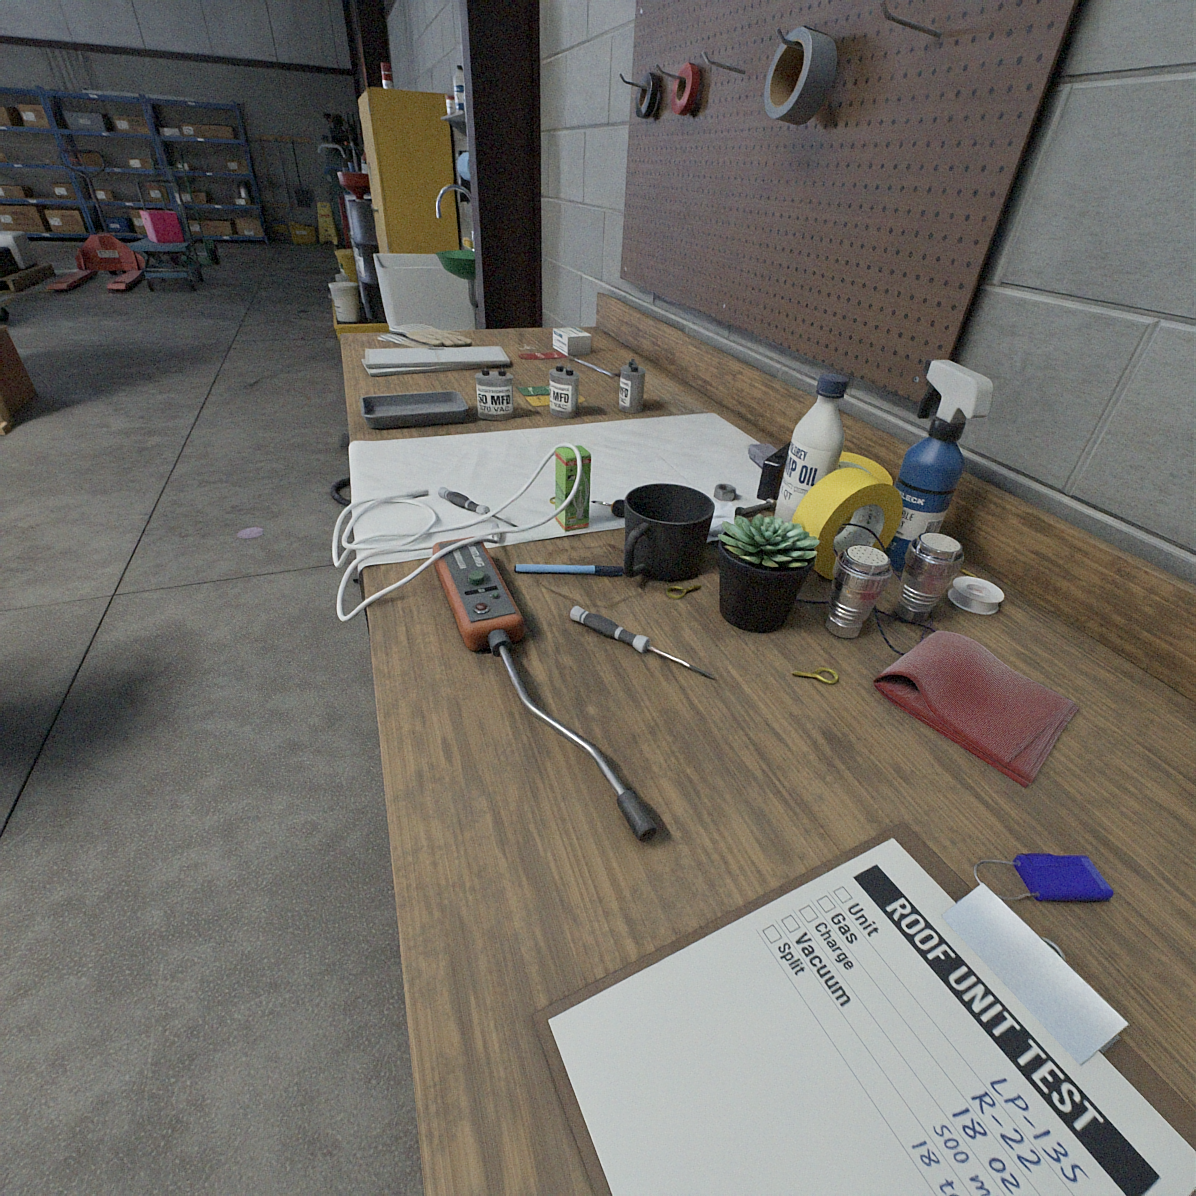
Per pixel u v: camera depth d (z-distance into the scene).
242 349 4.910
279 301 6.545
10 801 1.479
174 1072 1.061
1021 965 0.394
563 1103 0.332
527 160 2.395
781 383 1.169
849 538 0.803
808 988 0.384
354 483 0.953
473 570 0.700
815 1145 0.322
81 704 1.744
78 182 9.728
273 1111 1.024
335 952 1.233
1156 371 0.644
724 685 0.615
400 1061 1.089
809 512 0.737
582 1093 0.335
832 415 0.786
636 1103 0.333
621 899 0.430
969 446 0.859
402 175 3.807
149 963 1.201
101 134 9.083
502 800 0.492
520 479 0.992
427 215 3.966
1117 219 0.654
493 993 0.378
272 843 1.420
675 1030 0.362
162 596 2.178
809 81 0.906
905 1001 0.380
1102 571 0.686
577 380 1.213
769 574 0.628
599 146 1.839
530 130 2.346
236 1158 0.975
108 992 1.157
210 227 10.143
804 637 0.686
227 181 10.335
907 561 0.688
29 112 8.799
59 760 1.583
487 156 2.343
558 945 0.403
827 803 0.504
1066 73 0.676
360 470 0.986
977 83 0.743
